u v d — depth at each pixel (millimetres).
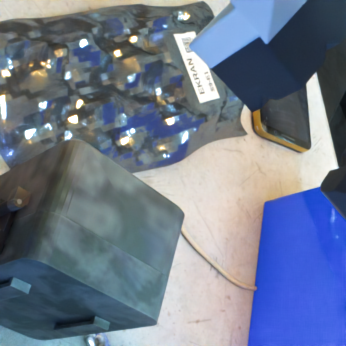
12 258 211
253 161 476
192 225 414
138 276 240
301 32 84
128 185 241
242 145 467
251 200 468
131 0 390
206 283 419
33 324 282
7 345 298
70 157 222
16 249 212
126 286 235
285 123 499
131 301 236
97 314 251
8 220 223
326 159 564
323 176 556
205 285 418
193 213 416
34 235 210
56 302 245
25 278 225
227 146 453
